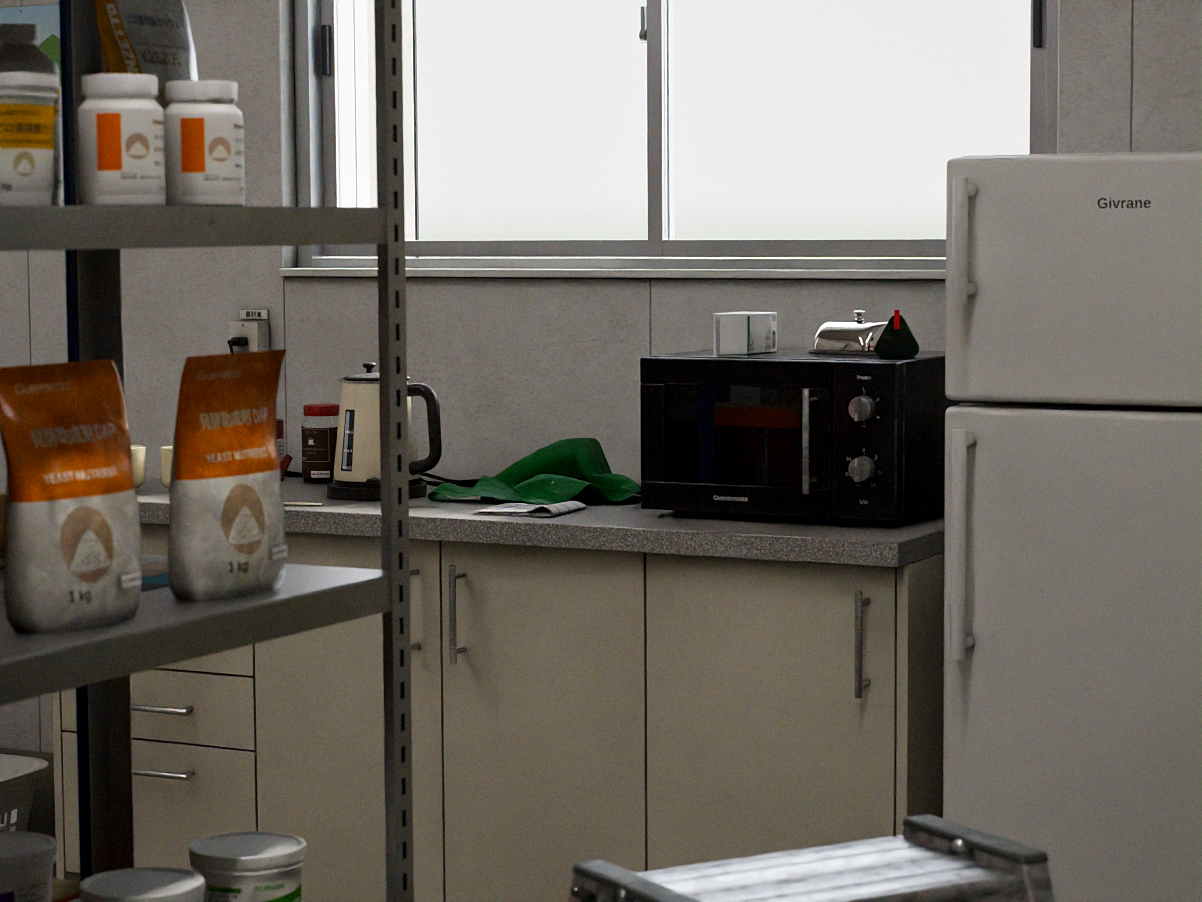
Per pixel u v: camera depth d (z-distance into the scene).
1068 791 4.039
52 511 2.720
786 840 4.387
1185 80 4.556
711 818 4.449
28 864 3.053
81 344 3.357
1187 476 3.914
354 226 3.070
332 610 3.058
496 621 4.614
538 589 4.570
